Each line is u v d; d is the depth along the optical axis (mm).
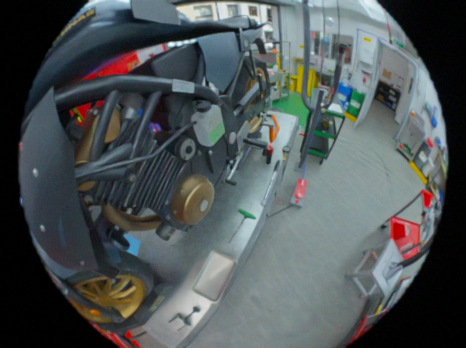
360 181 1467
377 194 1260
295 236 1232
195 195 386
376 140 1927
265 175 890
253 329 640
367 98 1659
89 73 131
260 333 595
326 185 1554
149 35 170
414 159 1189
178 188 378
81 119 1579
